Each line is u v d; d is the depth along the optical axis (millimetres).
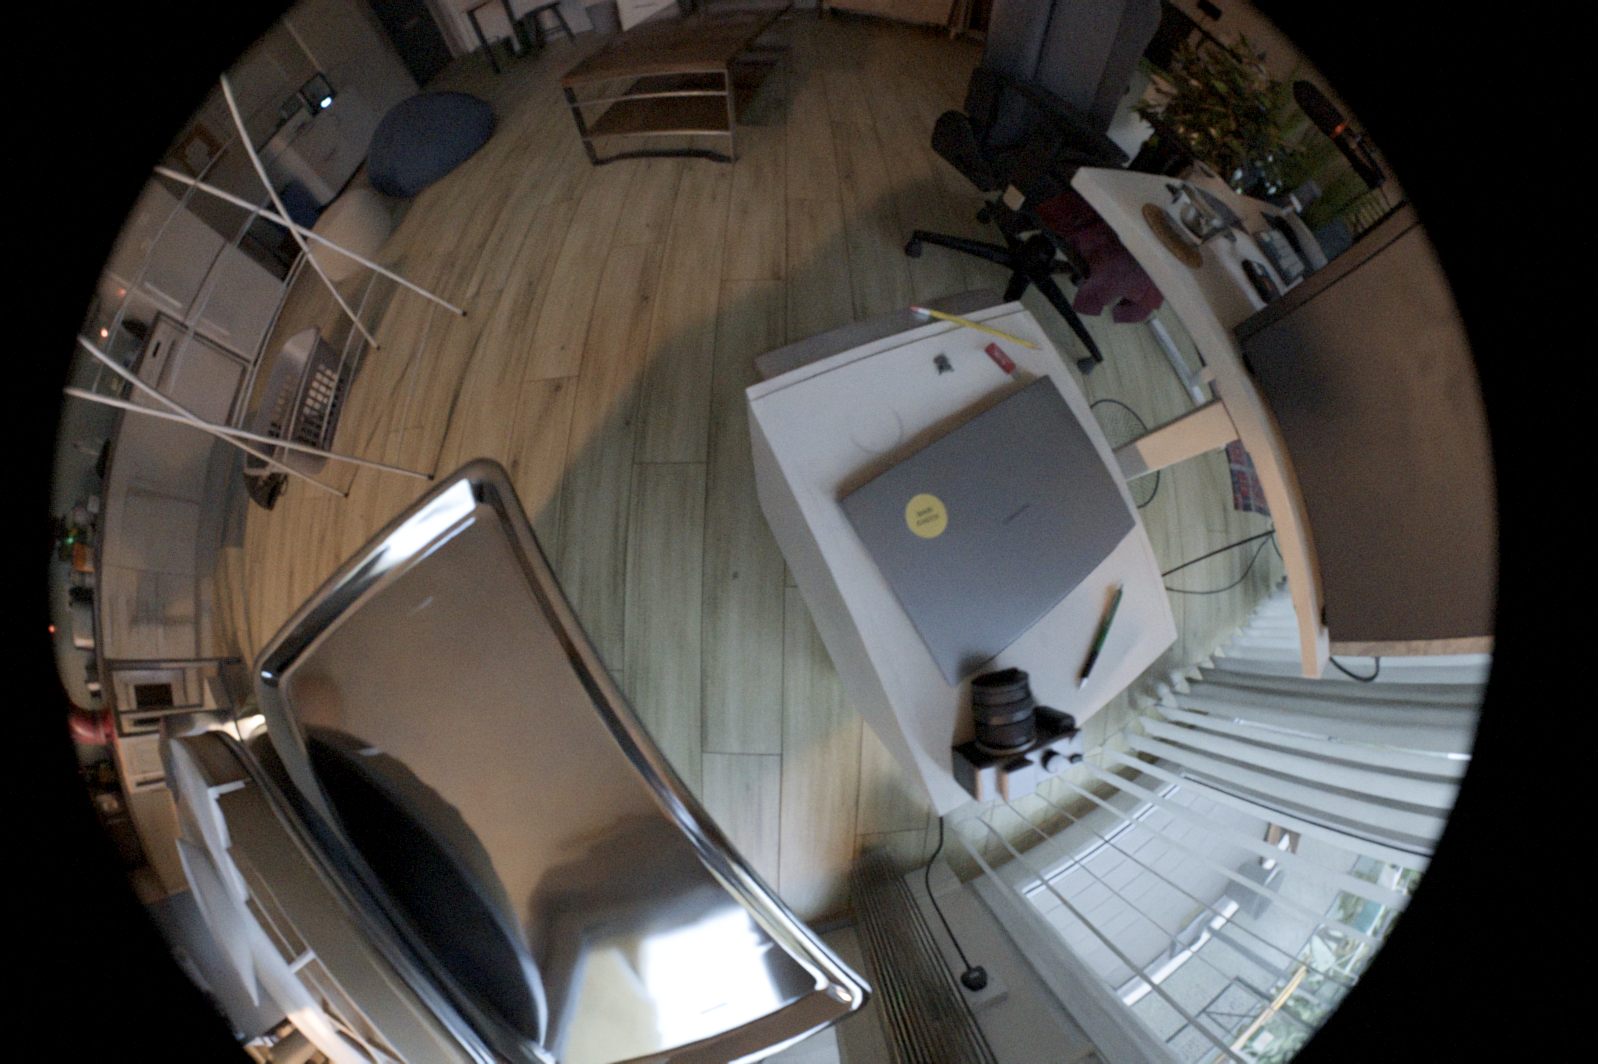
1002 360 417
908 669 386
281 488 992
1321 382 138
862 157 1161
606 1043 208
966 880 866
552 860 255
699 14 798
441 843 240
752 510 993
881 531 381
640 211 1116
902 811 906
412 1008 113
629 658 950
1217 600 970
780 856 891
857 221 1110
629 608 964
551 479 1000
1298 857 177
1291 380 172
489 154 1208
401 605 277
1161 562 984
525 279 1084
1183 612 965
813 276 1077
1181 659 947
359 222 914
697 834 261
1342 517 151
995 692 332
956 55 1385
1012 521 384
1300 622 216
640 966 241
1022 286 937
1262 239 252
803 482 406
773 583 973
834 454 410
